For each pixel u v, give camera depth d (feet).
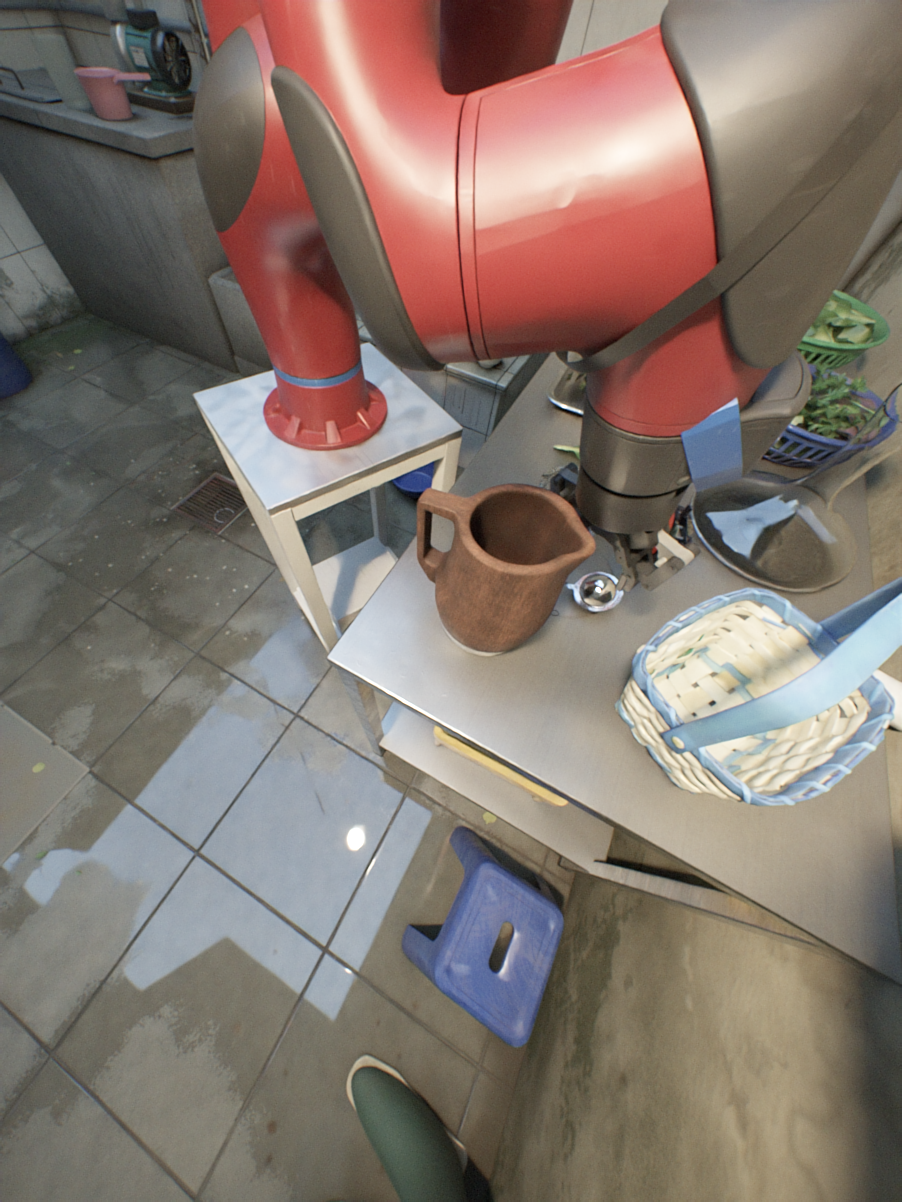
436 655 1.473
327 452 1.976
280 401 1.992
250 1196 2.322
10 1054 2.557
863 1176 1.013
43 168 5.217
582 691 1.431
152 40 4.332
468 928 2.347
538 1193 1.989
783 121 0.335
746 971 1.541
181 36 5.013
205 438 5.667
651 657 1.241
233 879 3.091
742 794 0.941
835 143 0.339
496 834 3.335
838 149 0.342
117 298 6.506
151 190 4.687
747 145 0.348
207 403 2.124
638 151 0.379
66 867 3.067
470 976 2.235
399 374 2.361
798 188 0.359
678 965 1.852
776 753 1.177
